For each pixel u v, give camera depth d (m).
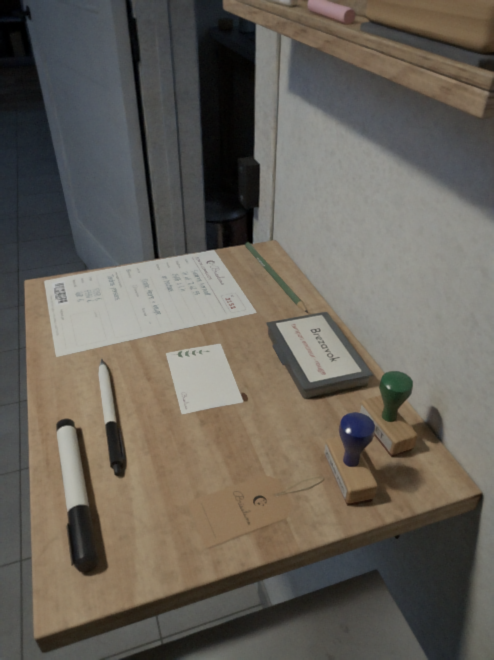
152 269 0.649
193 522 0.377
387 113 0.421
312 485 0.400
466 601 0.449
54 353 0.524
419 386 0.453
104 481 0.404
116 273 0.641
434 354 0.424
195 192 1.691
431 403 0.441
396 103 0.407
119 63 1.412
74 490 0.381
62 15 1.655
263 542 0.365
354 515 0.381
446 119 0.359
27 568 1.349
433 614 0.507
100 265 2.285
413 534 0.514
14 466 1.601
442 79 0.248
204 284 0.622
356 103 0.461
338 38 0.327
